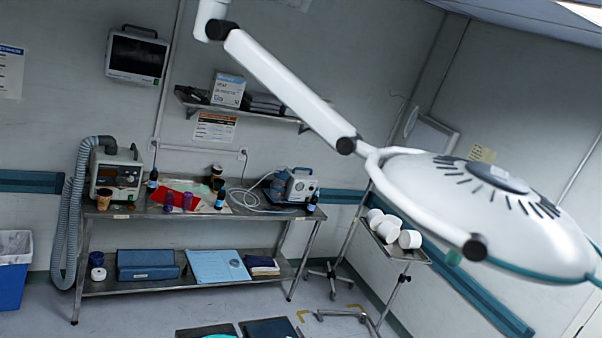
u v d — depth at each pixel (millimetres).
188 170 3056
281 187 3173
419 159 1029
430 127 3389
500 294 2881
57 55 2352
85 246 2492
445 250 3280
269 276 3381
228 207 2920
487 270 2974
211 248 3493
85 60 2426
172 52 2603
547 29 2406
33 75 2346
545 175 2685
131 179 2497
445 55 3410
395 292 3267
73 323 2713
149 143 2826
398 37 3331
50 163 2607
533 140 2765
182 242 3333
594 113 2475
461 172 953
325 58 3126
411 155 1080
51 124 2505
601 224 2406
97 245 3014
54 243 2656
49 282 2965
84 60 2424
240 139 3128
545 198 983
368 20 3136
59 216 2570
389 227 2925
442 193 879
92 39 2392
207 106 2635
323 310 3438
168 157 2939
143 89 2647
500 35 3015
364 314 3562
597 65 2479
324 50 3090
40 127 2486
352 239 4216
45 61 2340
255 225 3588
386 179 917
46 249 2858
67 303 2852
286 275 3462
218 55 2757
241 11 2690
